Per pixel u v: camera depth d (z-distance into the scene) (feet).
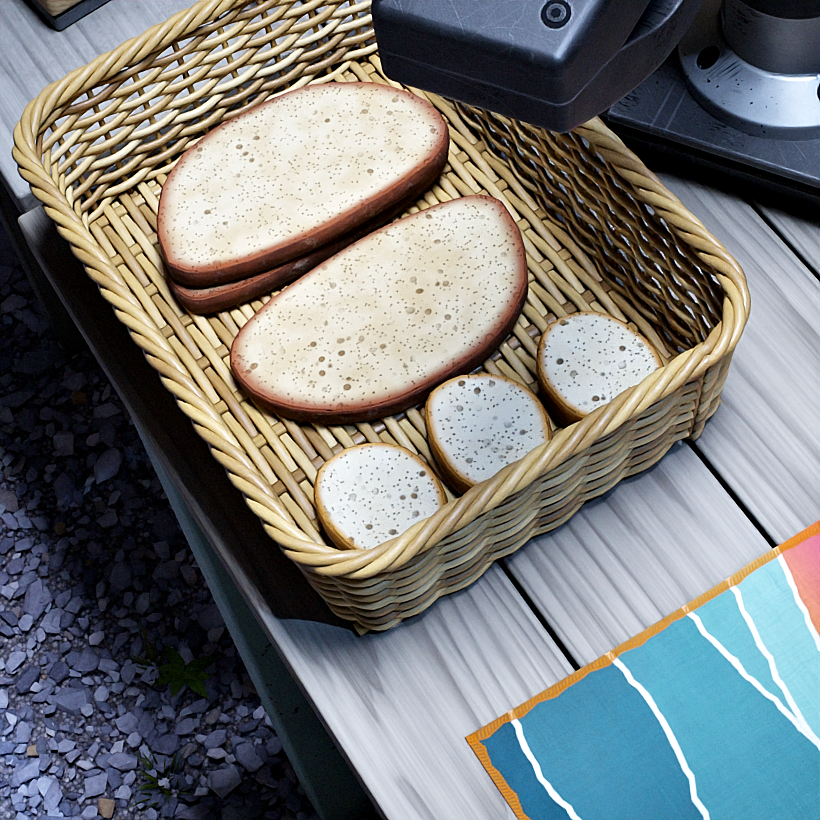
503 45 1.660
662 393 2.435
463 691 2.529
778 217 2.886
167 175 3.052
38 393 5.987
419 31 1.693
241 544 2.688
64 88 2.831
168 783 5.191
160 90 2.937
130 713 5.315
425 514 2.593
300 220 2.844
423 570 2.440
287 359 2.767
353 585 2.395
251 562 2.671
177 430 2.804
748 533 2.606
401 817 2.443
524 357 2.780
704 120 2.849
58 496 5.739
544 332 2.731
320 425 2.754
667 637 2.534
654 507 2.645
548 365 2.698
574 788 2.434
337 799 4.886
